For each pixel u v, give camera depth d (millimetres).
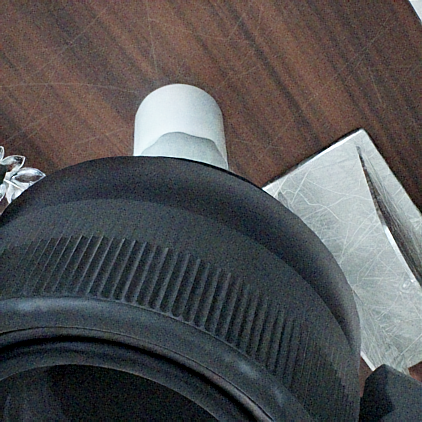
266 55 469
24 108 478
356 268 525
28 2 452
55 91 475
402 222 485
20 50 464
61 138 487
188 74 473
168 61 469
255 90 478
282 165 499
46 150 490
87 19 457
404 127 491
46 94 475
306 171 495
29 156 491
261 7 458
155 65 470
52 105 478
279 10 459
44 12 455
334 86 479
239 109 483
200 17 459
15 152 490
